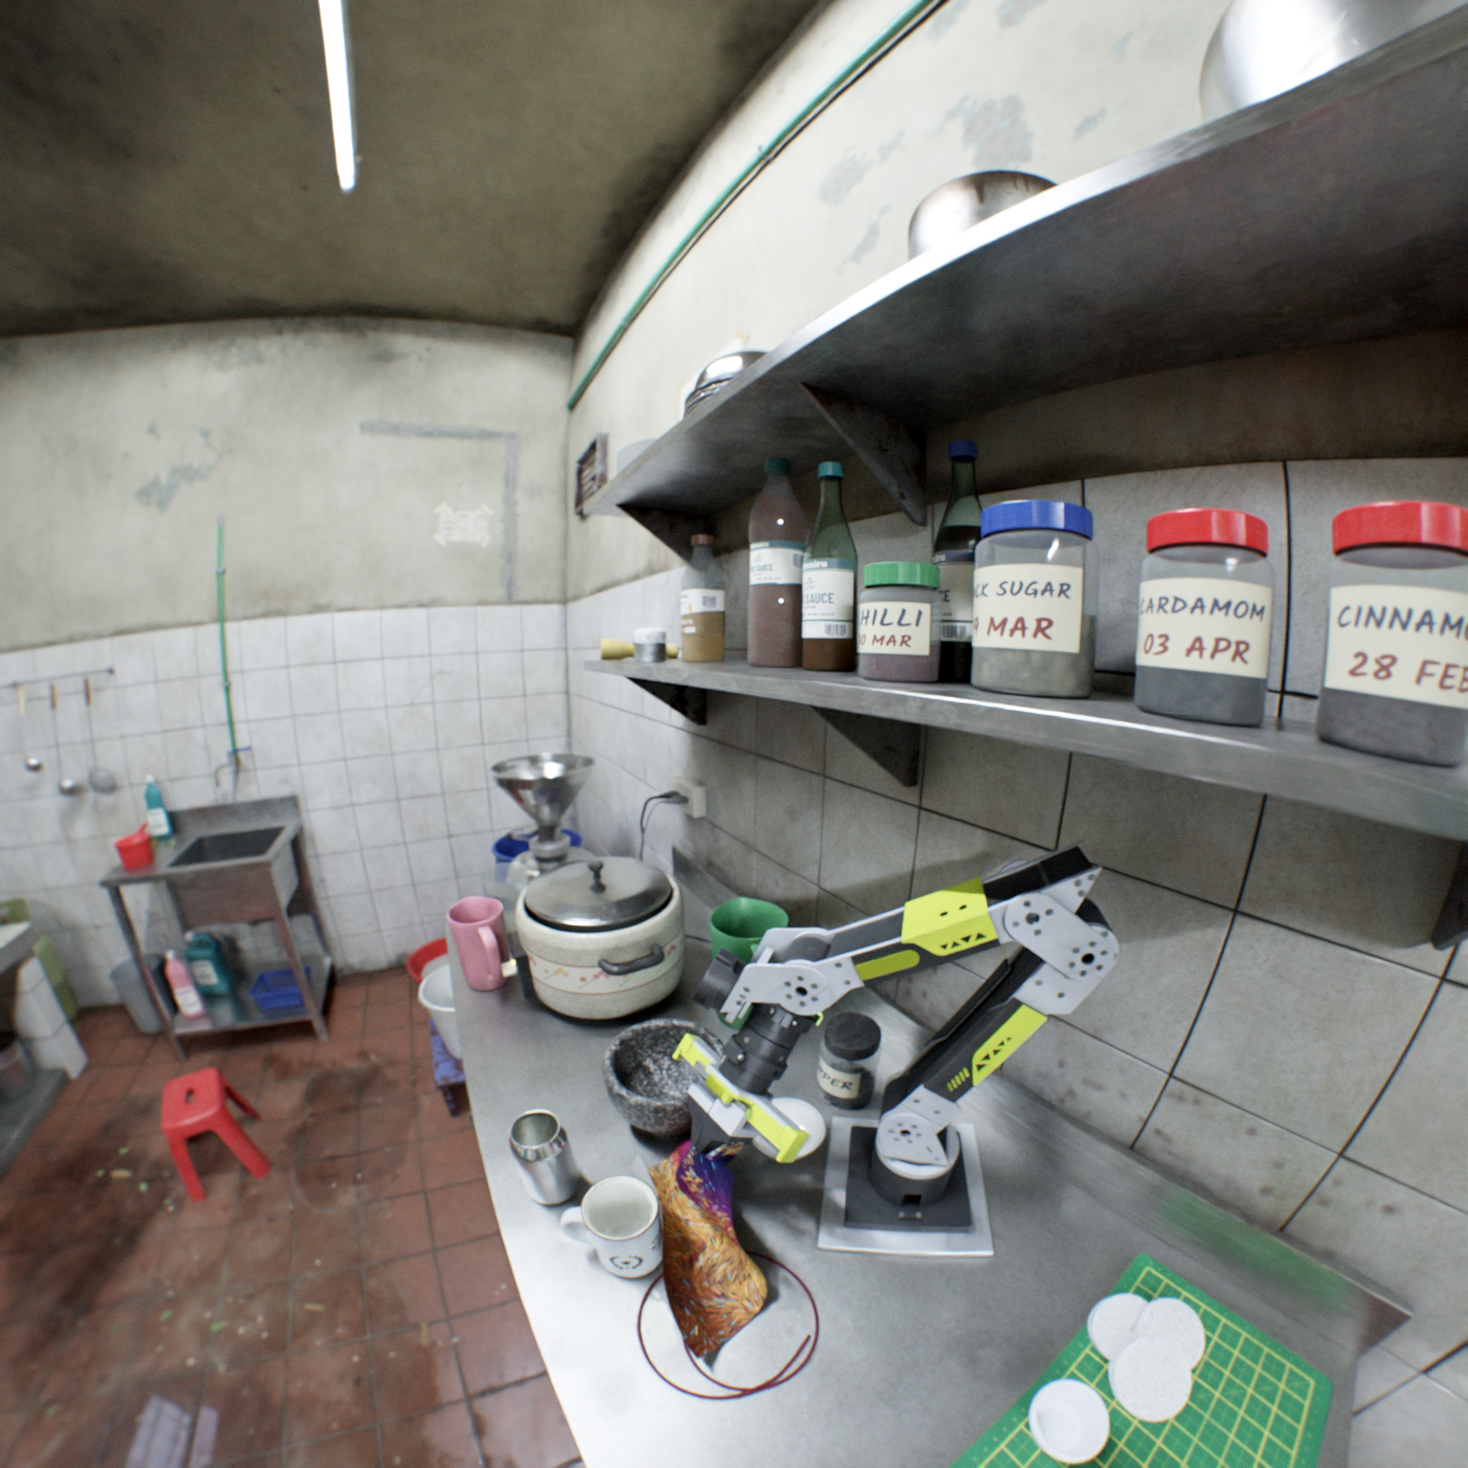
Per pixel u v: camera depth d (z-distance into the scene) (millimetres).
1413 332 142
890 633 451
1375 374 179
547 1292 348
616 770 1775
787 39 555
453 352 1689
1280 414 255
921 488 590
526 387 1895
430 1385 519
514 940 814
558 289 1558
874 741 614
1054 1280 333
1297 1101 270
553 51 547
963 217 266
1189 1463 128
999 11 265
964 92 360
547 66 585
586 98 701
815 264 676
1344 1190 209
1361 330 168
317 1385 435
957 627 488
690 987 902
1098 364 351
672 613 1264
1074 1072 486
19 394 694
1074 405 416
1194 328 254
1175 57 174
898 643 450
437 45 462
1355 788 138
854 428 519
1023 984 380
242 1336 459
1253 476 291
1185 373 313
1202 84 117
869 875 772
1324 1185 226
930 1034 650
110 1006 1218
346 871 1863
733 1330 325
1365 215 96
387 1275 738
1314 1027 270
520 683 2166
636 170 988
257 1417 332
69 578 1006
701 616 847
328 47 381
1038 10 235
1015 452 486
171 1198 673
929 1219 422
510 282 1461
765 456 707
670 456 703
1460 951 172
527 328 1805
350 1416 404
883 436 543
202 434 1213
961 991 632
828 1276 384
